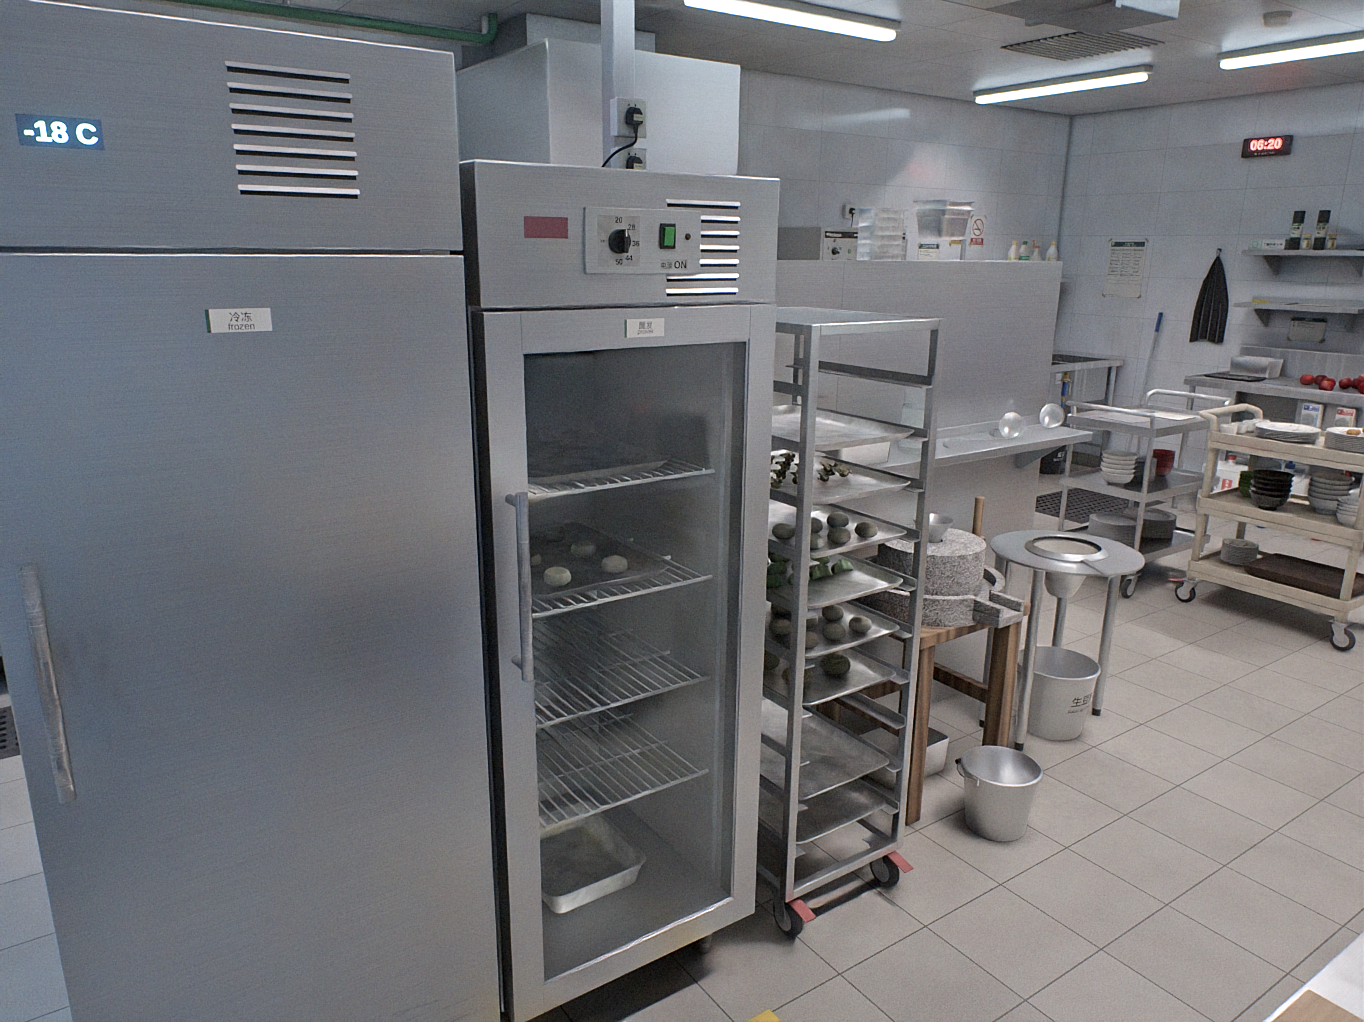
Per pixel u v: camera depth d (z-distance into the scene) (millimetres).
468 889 1776
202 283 1305
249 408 1375
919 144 6570
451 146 1458
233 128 1285
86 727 1347
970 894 2564
